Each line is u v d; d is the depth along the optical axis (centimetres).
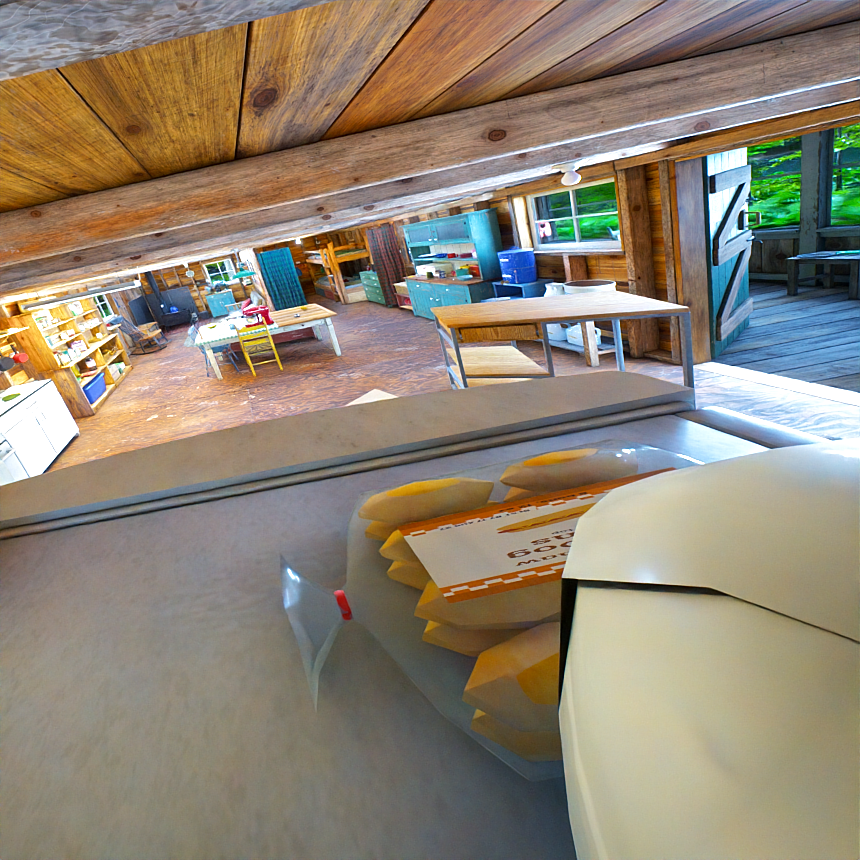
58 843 12.9
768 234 303.4
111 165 56.1
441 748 13.2
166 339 602.5
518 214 292.8
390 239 494.2
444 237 355.8
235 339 359.6
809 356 198.8
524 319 178.4
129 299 732.6
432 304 400.8
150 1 11.2
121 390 405.7
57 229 70.5
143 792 13.7
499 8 34.6
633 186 210.3
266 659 17.3
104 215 70.0
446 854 11.0
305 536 24.0
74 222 70.2
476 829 11.3
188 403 324.3
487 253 320.1
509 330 183.0
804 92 121.5
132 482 33.2
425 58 42.1
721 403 176.5
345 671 16.1
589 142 124.4
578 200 1194.9
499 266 323.1
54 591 23.9
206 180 68.6
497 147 67.9
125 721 16.0
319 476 29.8
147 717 16.0
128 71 31.9
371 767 13.1
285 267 500.7
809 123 139.7
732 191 210.1
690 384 159.4
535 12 36.9
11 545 29.4
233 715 15.4
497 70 51.0
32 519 31.6
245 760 14.0
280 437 35.5
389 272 502.5
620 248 233.9
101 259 132.1
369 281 562.2
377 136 67.1
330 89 45.1
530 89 63.6
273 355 414.8
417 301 432.1
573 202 253.8
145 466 35.5
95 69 30.5
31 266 132.4
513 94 64.4
